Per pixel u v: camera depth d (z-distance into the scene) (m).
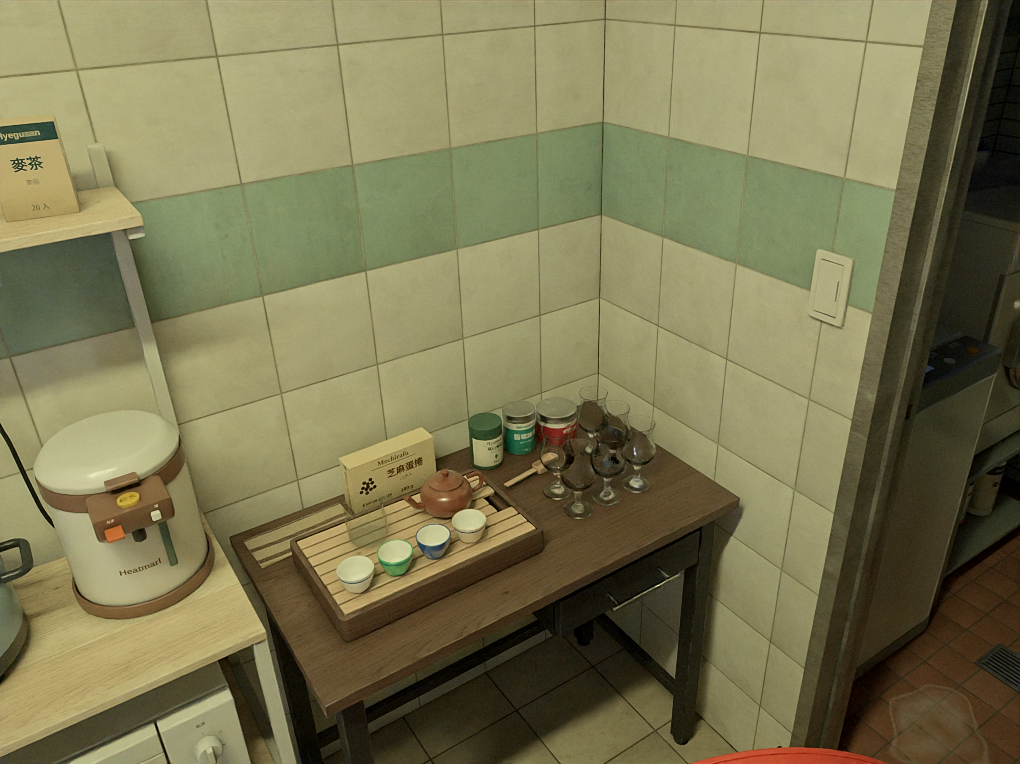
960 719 2.045
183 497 1.273
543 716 2.088
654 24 1.532
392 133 1.480
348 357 1.606
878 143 1.223
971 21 1.100
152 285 1.348
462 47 1.492
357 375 1.634
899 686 2.138
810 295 1.397
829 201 1.323
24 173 1.057
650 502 1.650
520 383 1.887
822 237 1.354
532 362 1.883
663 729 2.044
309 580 1.434
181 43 1.237
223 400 1.495
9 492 1.347
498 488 1.619
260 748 1.495
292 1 1.301
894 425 1.399
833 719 1.759
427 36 1.448
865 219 1.278
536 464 1.764
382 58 1.417
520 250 1.741
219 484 1.555
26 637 1.238
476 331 1.758
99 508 1.133
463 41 1.488
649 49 1.560
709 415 1.716
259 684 1.796
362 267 1.549
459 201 1.612
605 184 1.785
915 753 1.964
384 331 1.630
